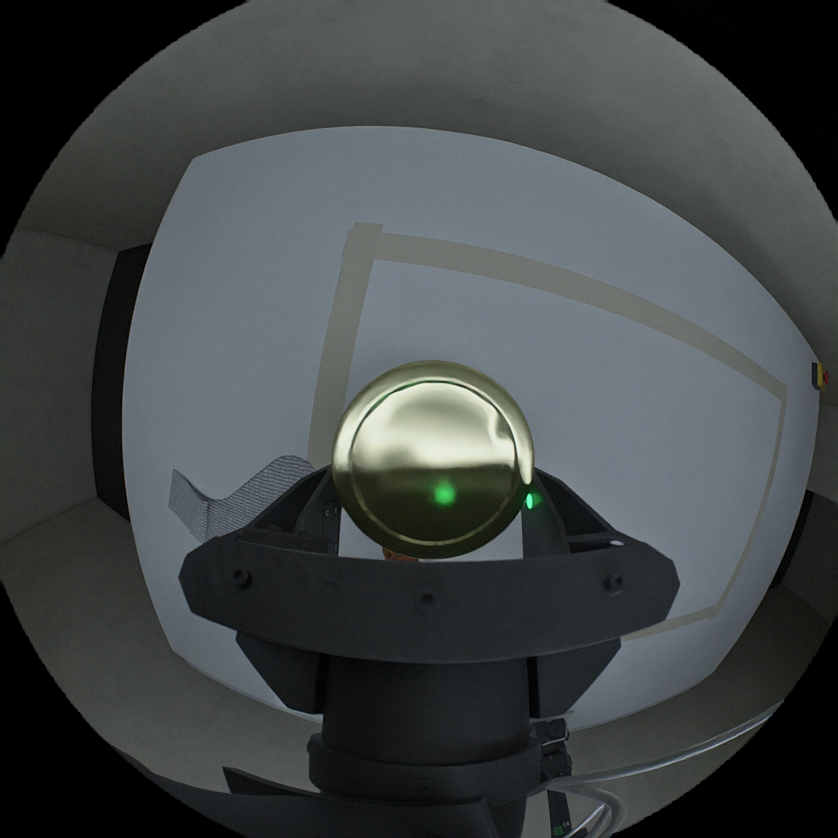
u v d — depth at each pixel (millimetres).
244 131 397
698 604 423
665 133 222
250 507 401
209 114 286
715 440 381
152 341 379
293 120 394
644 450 385
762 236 269
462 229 357
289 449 394
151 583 440
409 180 349
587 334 370
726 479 389
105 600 612
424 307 371
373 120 416
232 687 478
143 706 292
